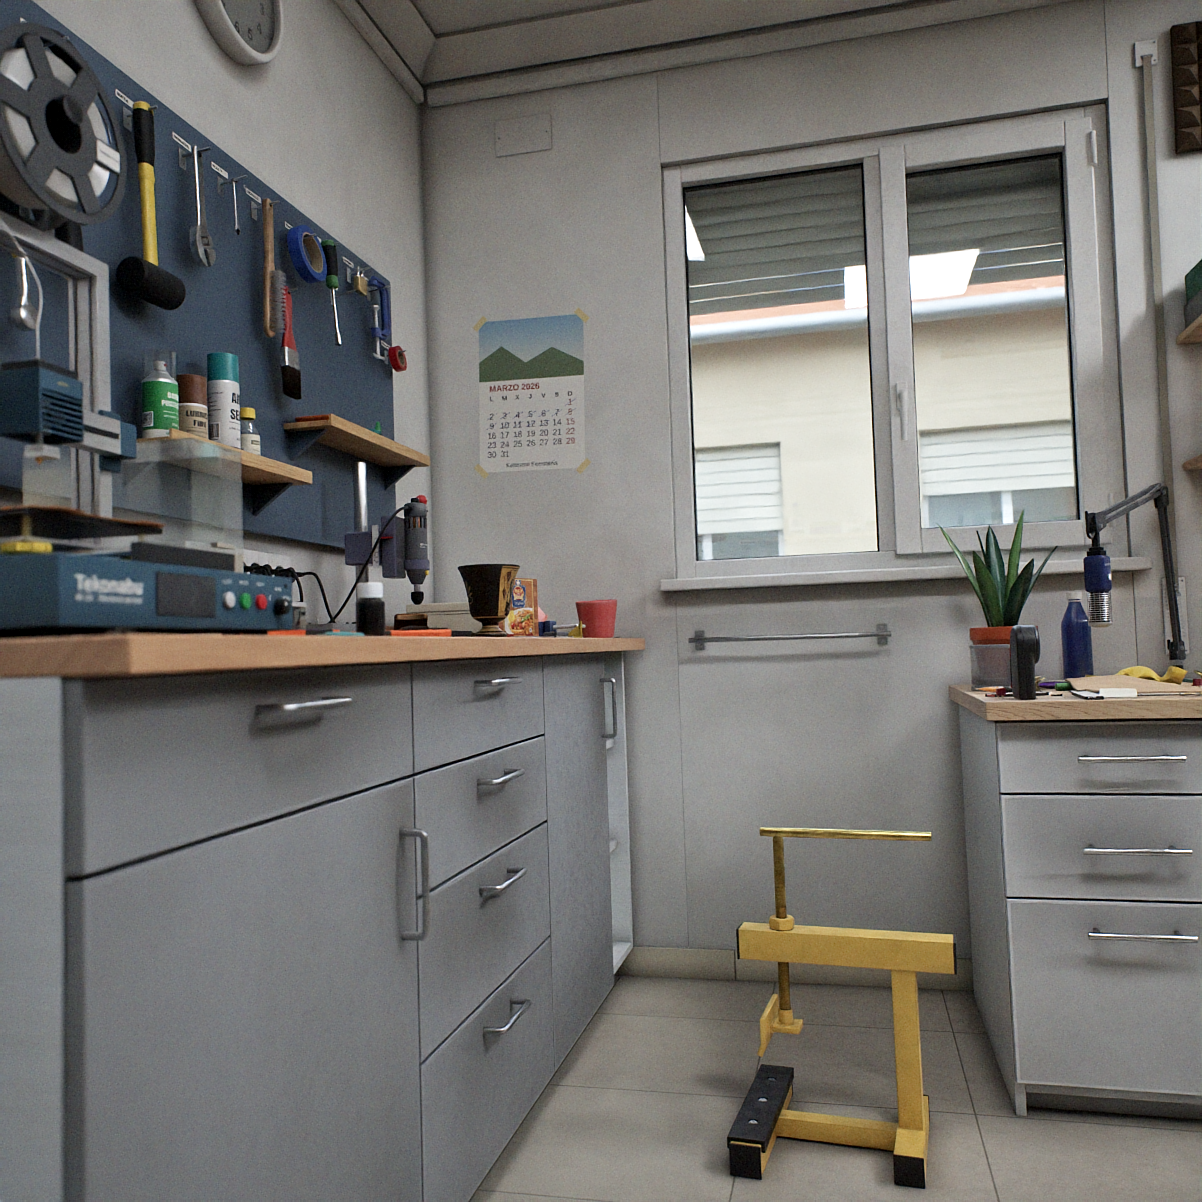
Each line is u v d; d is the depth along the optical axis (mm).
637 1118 1898
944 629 2573
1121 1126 1818
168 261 1752
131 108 1679
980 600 2389
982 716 1906
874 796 2596
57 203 1123
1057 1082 1837
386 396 2568
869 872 2592
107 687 804
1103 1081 1820
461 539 2874
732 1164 1685
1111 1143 1759
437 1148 1379
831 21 2692
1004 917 1890
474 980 1534
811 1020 2357
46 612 839
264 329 1986
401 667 1330
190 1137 881
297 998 1054
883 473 2644
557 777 2007
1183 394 2469
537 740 1890
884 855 2586
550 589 2810
